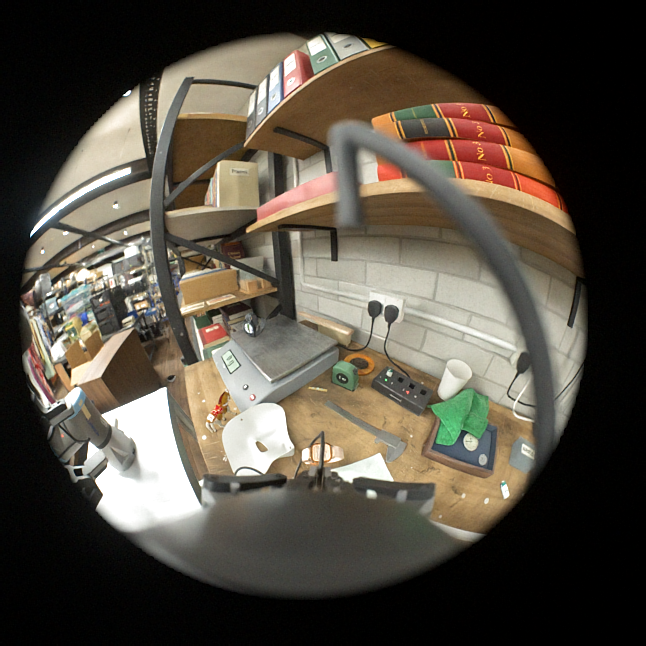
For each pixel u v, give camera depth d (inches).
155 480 4.52
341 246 21.83
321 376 17.72
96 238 49.28
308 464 8.70
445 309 13.24
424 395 12.00
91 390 13.31
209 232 38.10
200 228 30.14
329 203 8.74
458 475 4.03
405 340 18.31
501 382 7.73
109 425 4.87
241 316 48.36
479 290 9.54
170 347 86.07
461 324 11.70
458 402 8.72
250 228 18.12
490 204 2.52
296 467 8.49
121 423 7.86
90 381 13.41
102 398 15.89
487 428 5.70
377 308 18.11
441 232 11.07
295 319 37.62
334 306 26.79
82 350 24.16
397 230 14.88
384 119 3.92
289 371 14.20
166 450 7.81
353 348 22.20
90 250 69.75
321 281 27.35
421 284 14.85
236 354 18.55
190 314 23.43
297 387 15.40
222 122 13.14
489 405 7.84
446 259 11.68
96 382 14.93
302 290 32.25
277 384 13.85
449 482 3.97
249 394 13.42
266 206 15.09
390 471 7.00
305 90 4.42
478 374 10.54
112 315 41.28
